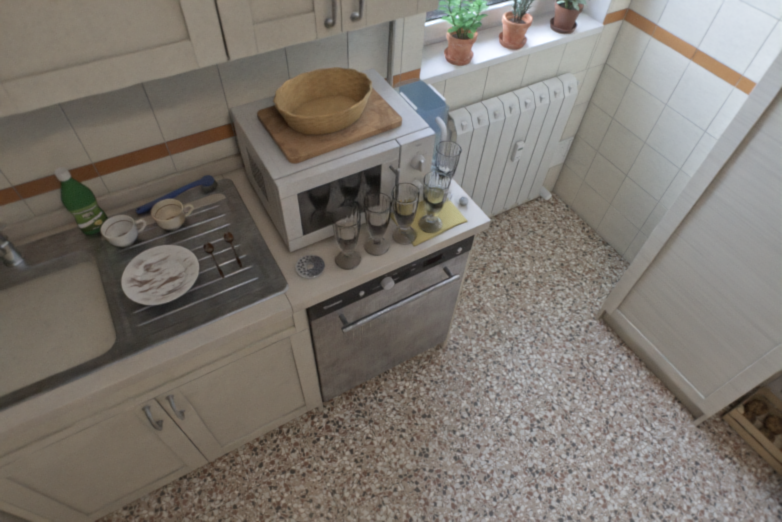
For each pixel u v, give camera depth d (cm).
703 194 165.3
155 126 140.5
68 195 131.6
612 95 231.1
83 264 142.4
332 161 127.4
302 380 171.8
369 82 133.1
